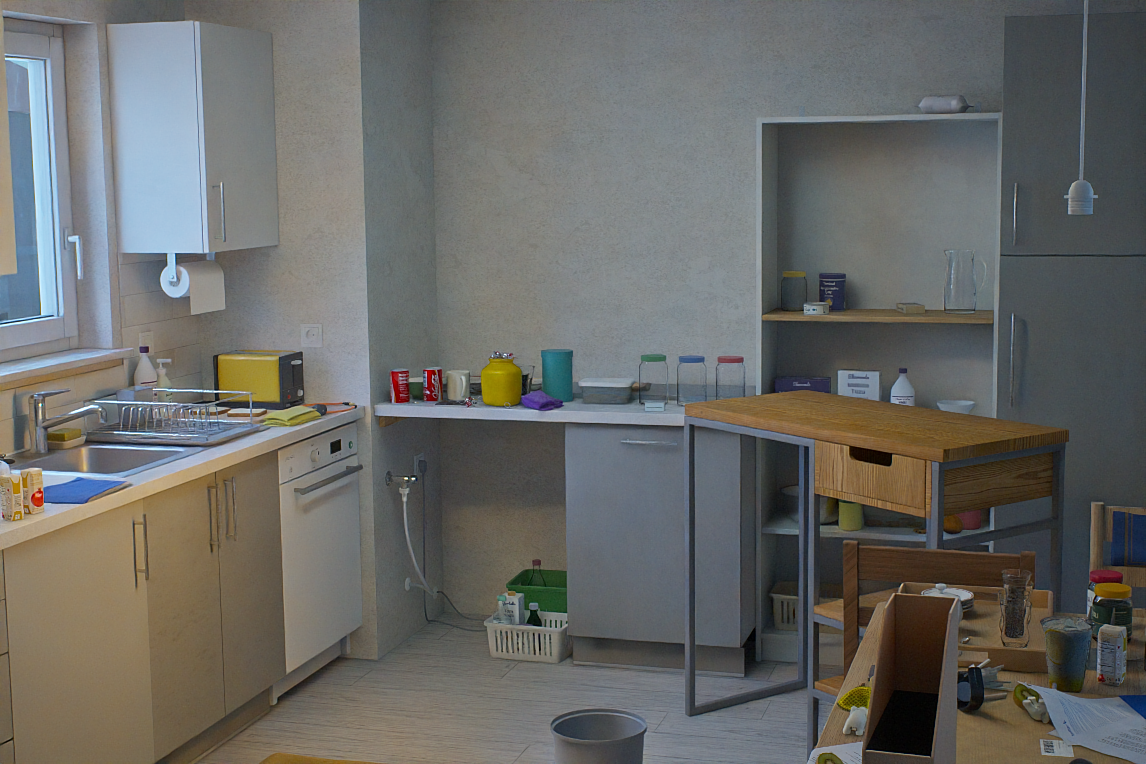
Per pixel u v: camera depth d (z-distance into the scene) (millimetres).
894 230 5730
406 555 6044
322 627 5485
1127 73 4914
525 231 6137
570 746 4160
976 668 2871
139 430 5129
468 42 6107
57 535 4018
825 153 5763
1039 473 4500
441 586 6395
